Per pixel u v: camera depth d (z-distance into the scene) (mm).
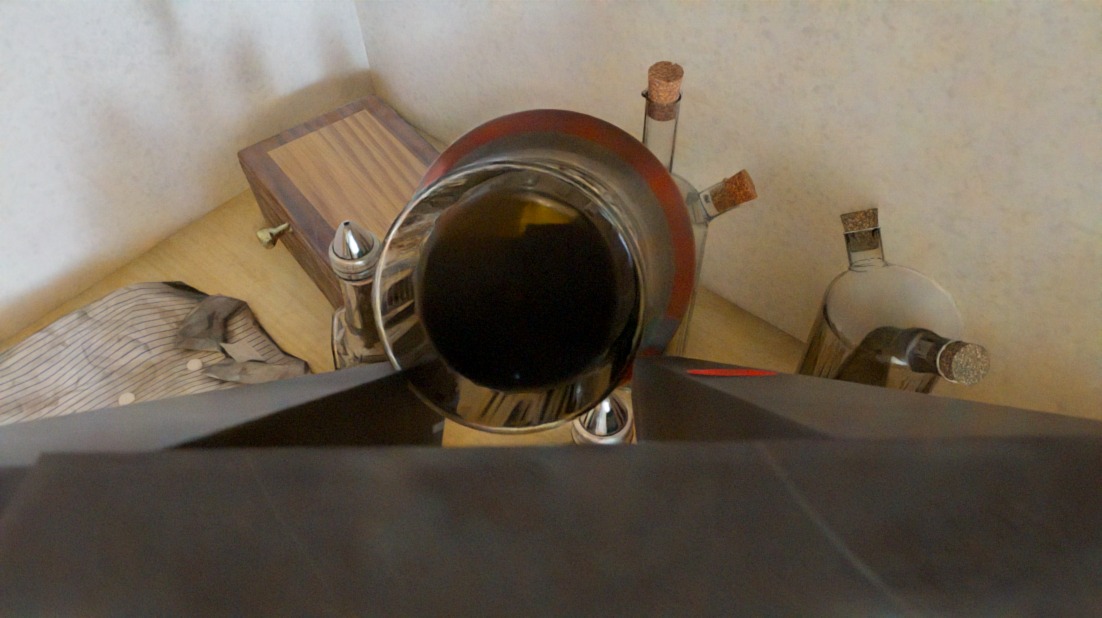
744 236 562
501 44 608
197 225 683
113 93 578
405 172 604
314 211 579
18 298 598
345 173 605
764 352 582
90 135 580
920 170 438
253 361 565
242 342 586
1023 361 471
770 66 460
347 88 750
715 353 582
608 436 358
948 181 430
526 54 596
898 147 438
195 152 656
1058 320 439
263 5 638
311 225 569
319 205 582
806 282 550
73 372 546
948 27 380
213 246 666
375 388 81
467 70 658
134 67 581
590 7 524
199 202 683
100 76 565
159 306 586
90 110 571
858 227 403
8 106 527
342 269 437
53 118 554
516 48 599
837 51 426
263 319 613
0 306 590
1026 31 359
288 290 632
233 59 641
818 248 523
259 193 632
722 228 572
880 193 464
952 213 441
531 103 629
